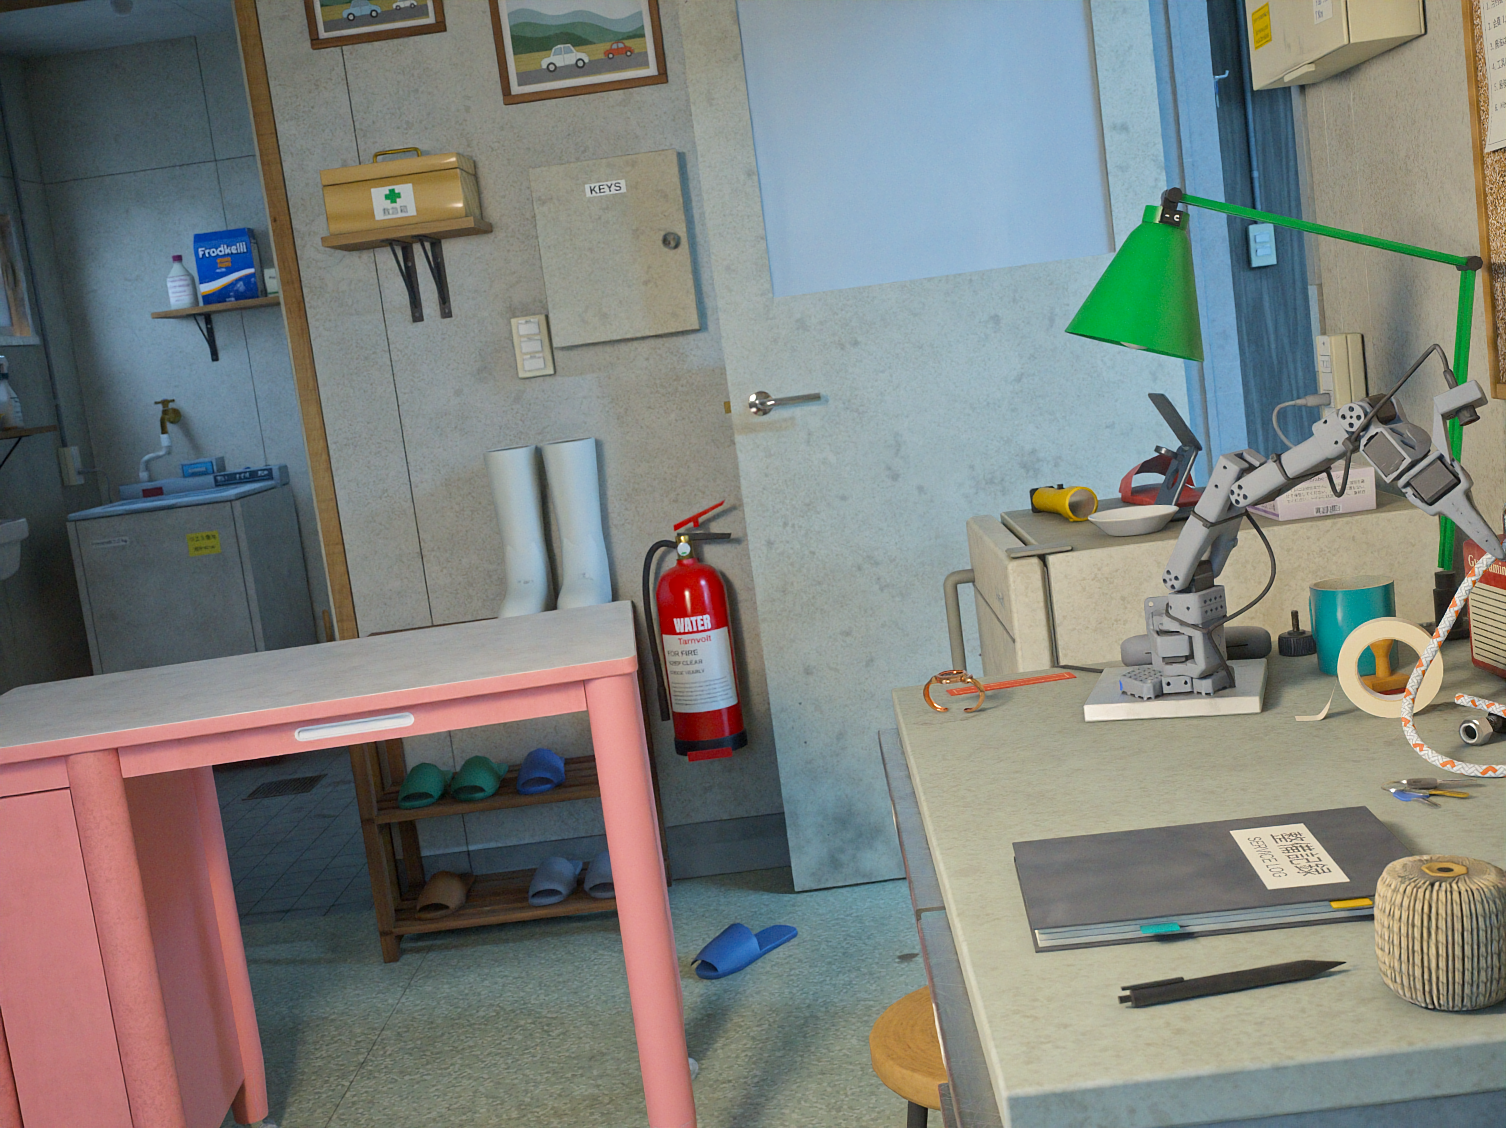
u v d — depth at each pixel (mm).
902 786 1697
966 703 1855
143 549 5376
